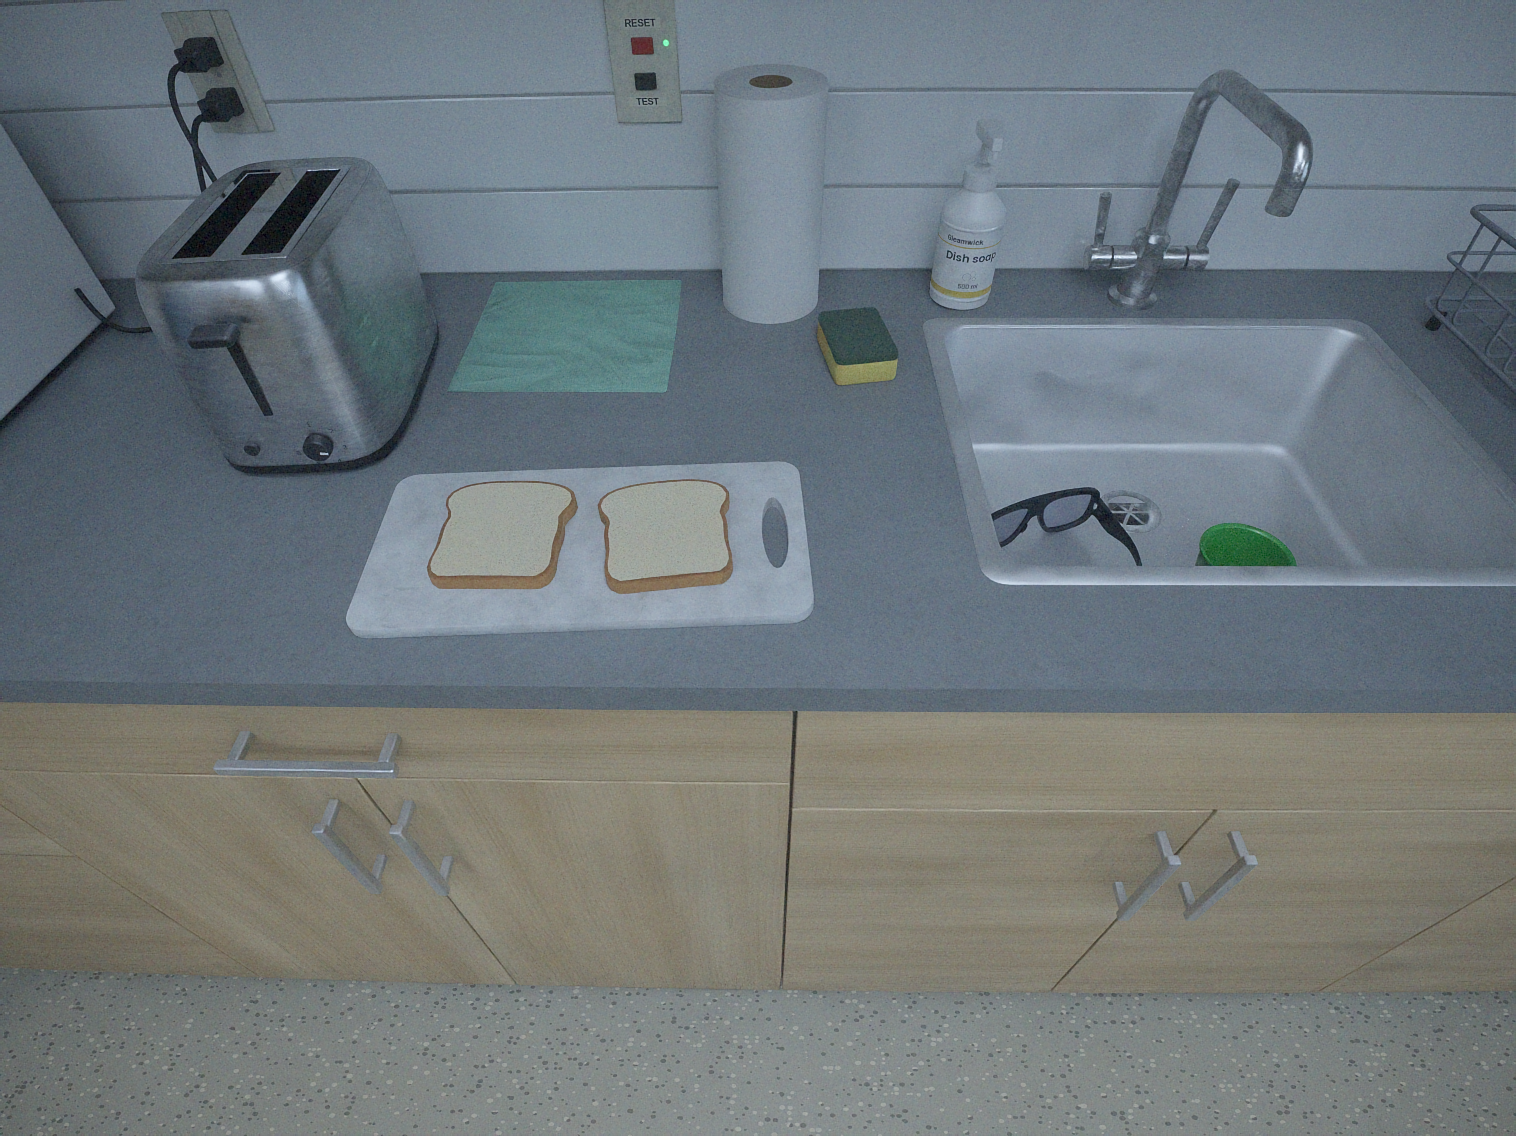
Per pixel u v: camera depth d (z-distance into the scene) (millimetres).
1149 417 979
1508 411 783
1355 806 742
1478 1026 1218
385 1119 1168
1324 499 933
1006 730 653
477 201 935
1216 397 956
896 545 672
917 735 661
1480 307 915
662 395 820
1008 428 996
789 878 887
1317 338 894
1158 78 825
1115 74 824
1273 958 1067
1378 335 873
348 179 733
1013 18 790
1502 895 900
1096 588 637
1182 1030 1228
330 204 697
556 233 962
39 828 839
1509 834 783
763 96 746
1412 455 803
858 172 903
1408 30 785
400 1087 1195
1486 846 804
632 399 817
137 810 799
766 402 809
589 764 707
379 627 609
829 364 838
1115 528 864
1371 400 859
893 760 692
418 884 924
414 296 815
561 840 825
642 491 687
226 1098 1187
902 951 1063
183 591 651
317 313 645
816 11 790
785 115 749
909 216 939
